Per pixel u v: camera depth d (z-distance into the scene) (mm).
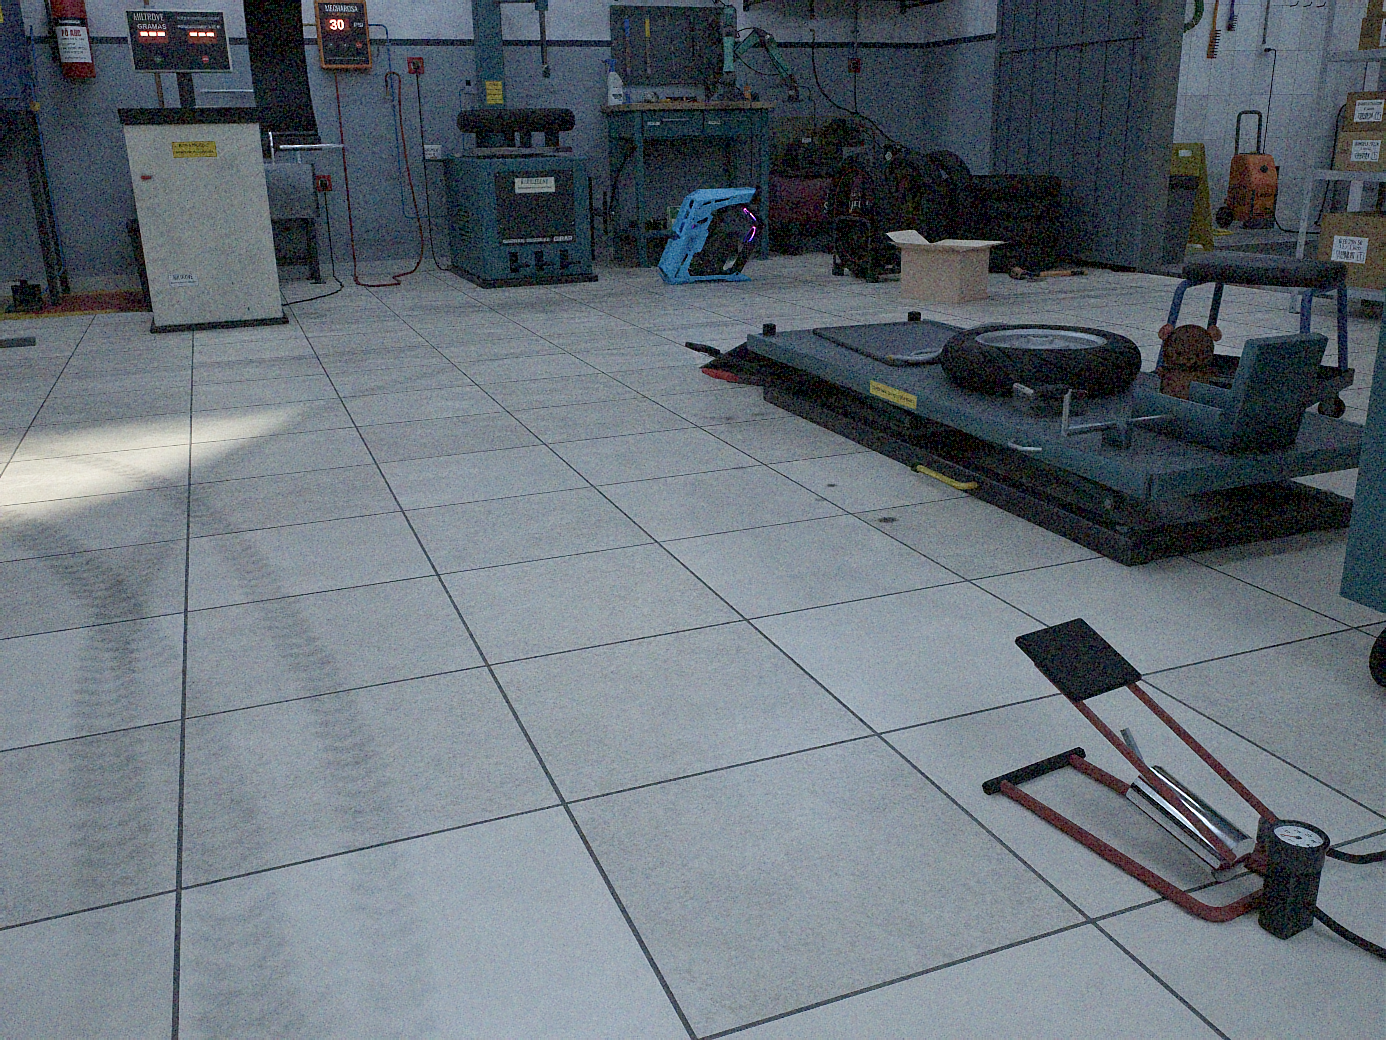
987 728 1518
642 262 6751
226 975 1097
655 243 7294
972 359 2544
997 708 1573
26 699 1652
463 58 6592
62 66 5797
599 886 1216
